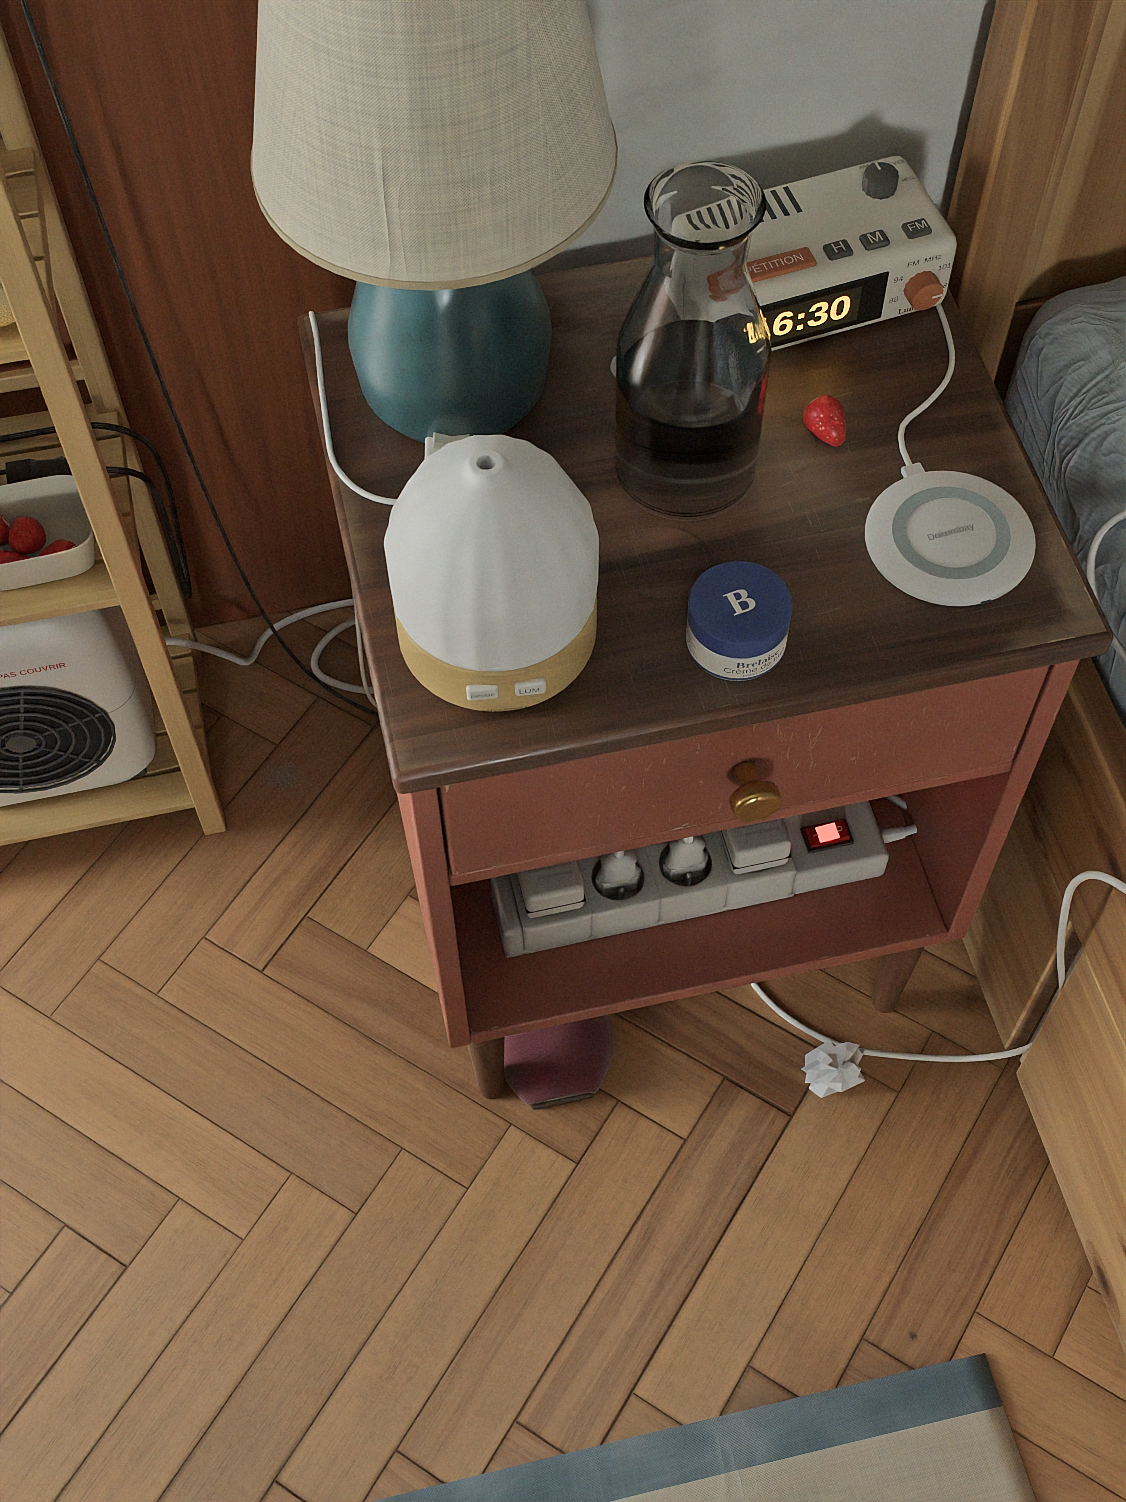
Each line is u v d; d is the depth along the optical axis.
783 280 1.087
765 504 1.072
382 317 1.028
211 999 1.538
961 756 1.124
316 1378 1.373
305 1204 1.443
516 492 0.898
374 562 1.053
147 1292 1.409
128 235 1.336
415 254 0.911
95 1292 1.409
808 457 1.091
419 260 0.913
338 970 1.551
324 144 0.882
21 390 1.439
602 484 1.082
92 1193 1.451
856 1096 1.486
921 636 1.021
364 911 1.580
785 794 1.114
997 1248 1.419
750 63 1.102
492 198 0.895
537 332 1.058
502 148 0.879
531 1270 1.414
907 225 1.103
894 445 1.095
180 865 1.607
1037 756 1.147
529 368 1.061
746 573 0.996
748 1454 1.337
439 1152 1.465
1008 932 1.407
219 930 1.572
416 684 1.007
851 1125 1.473
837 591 1.038
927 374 1.125
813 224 1.110
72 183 1.288
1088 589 1.037
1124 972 1.188
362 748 1.669
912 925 1.361
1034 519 1.064
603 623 1.028
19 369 1.388
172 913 1.582
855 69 1.124
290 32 0.854
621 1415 1.356
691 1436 1.344
